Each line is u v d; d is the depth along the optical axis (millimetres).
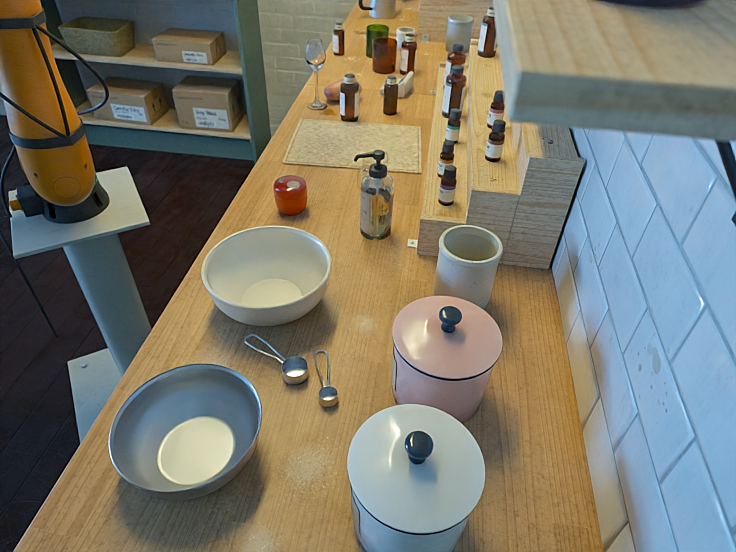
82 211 1256
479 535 585
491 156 942
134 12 2801
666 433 467
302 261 886
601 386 634
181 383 679
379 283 896
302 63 2845
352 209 1062
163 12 2778
